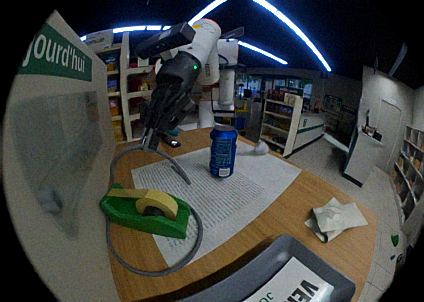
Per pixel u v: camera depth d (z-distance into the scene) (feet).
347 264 0.304
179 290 0.338
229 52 1.788
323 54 8.573
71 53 0.230
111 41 2.929
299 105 6.186
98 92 0.832
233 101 2.752
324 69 13.362
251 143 1.753
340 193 0.847
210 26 0.667
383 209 2.755
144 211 0.524
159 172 1.087
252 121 13.578
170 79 0.644
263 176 1.106
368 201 3.685
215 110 2.850
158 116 0.631
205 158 1.344
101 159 0.819
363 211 0.595
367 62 4.511
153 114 0.677
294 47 9.795
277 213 0.749
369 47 2.570
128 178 0.969
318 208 0.664
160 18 5.737
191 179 1.037
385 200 3.181
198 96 17.942
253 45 12.176
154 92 0.665
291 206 0.792
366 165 4.389
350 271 0.252
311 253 0.398
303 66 16.014
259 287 0.350
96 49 2.680
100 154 0.815
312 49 8.587
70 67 0.270
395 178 3.602
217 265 0.469
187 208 0.679
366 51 3.277
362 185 4.906
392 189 3.632
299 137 7.650
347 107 13.202
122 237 0.512
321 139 12.160
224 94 2.555
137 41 9.021
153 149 0.653
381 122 5.752
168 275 0.395
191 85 0.702
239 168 1.208
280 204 0.817
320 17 3.255
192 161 1.281
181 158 1.321
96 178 0.632
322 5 2.107
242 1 4.152
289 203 0.819
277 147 7.870
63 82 0.246
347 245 0.415
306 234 0.579
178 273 0.414
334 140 12.506
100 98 0.909
